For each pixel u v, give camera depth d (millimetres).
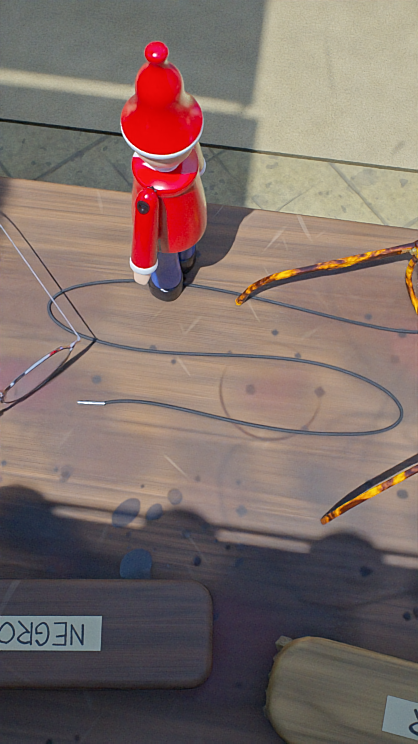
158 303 484
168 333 478
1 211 505
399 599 428
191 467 451
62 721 408
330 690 370
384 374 469
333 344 476
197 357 473
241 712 409
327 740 363
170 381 468
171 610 382
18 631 378
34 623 379
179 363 472
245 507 443
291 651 376
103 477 449
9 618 380
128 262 494
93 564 433
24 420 460
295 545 437
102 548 436
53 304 484
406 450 455
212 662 378
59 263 493
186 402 464
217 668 416
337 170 1396
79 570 432
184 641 377
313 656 375
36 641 377
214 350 474
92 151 1408
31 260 494
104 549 436
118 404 463
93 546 437
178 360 472
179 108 326
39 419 460
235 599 427
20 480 449
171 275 454
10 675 372
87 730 406
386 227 502
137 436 457
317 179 1390
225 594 428
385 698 369
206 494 446
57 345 475
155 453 454
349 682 371
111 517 442
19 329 479
